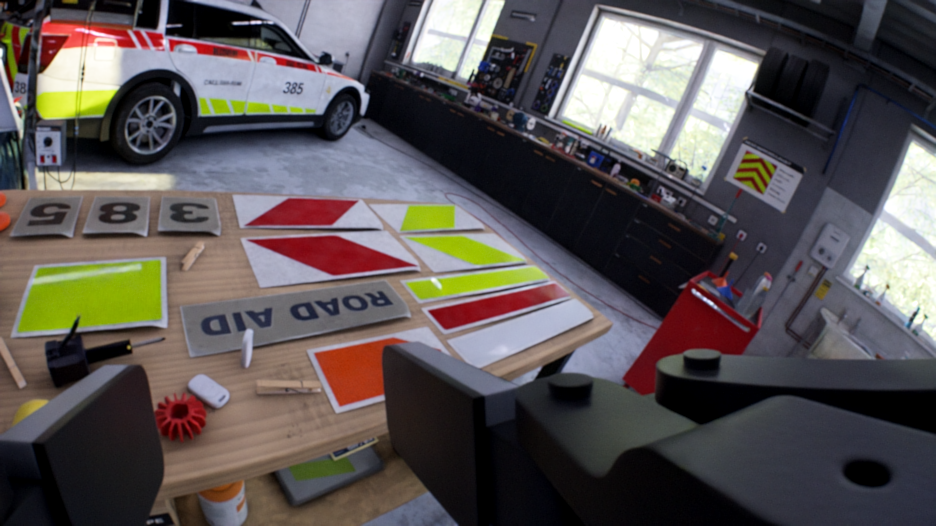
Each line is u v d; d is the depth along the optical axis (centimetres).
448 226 111.4
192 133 266.1
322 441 38.8
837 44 223.6
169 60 209.4
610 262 388.4
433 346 60.4
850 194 254.8
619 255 380.8
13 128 86.7
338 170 382.0
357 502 80.2
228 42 277.3
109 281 41.4
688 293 179.1
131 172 216.7
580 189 410.7
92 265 41.9
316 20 654.0
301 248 71.8
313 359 49.2
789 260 303.7
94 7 97.3
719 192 349.8
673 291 341.6
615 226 383.0
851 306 255.9
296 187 305.1
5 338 24.8
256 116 326.5
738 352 159.6
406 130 635.5
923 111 186.2
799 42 268.1
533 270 104.5
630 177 428.0
